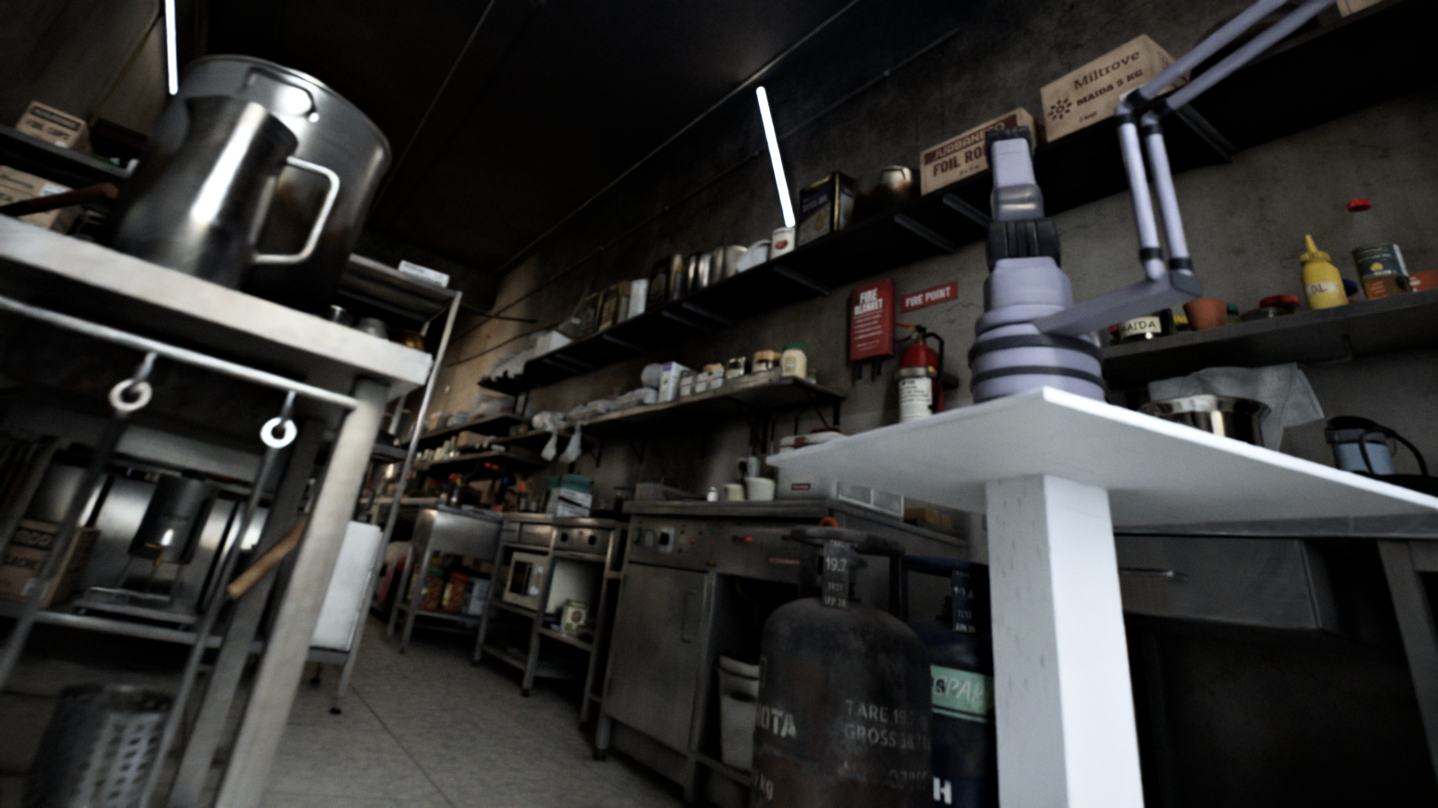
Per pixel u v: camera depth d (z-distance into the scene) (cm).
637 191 521.3
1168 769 143.3
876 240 254.7
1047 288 95.2
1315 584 98.7
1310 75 153.9
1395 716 121.8
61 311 63.9
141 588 248.1
